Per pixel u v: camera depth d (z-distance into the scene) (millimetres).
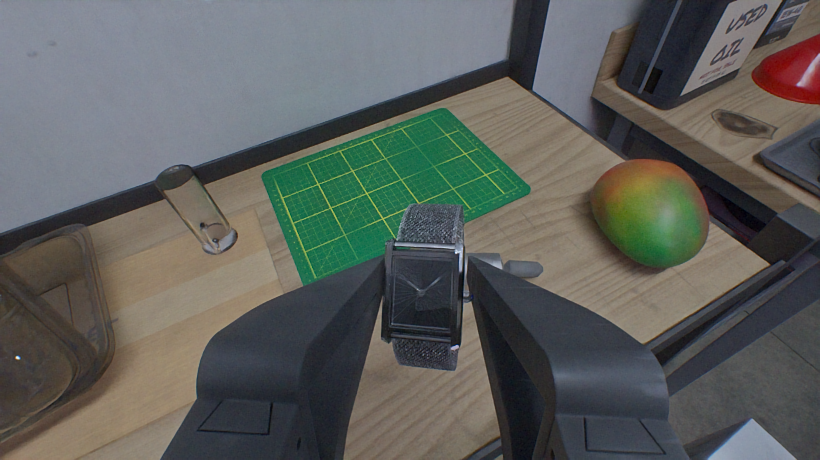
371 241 450
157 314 405
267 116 529
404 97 595
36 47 374
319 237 459
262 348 72
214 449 63
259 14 442
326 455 96
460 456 308
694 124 688
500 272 120
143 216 506
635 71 730
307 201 499
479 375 347
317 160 551
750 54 823
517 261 394
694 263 406
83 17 375
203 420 67
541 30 594
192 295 417
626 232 374
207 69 456
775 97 722
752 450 336
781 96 719
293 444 68
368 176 522
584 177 497
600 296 389
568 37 689
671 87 685
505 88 642
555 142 545
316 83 530
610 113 917
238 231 472
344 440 104
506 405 100
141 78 431
